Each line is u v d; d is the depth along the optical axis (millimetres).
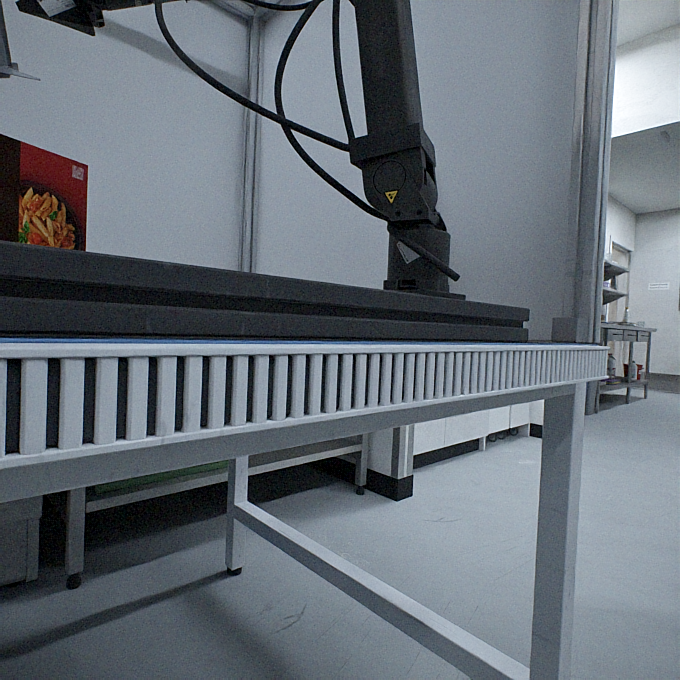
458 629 821
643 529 1808
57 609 1167
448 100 873
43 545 1485
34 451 168
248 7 1310
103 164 1106
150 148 1180
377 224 1005
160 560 1424
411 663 1031
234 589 1286
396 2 433
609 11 639
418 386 328
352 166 1067
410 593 1303
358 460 2045
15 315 197
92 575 1326
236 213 1359
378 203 435
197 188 1272
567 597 665
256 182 1356
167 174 1213
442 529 1731
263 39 1349
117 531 1604
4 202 520
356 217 1055
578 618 1221
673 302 6511
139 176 1165
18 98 985
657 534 1767
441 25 887
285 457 1768
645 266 6768
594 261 646
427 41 912
